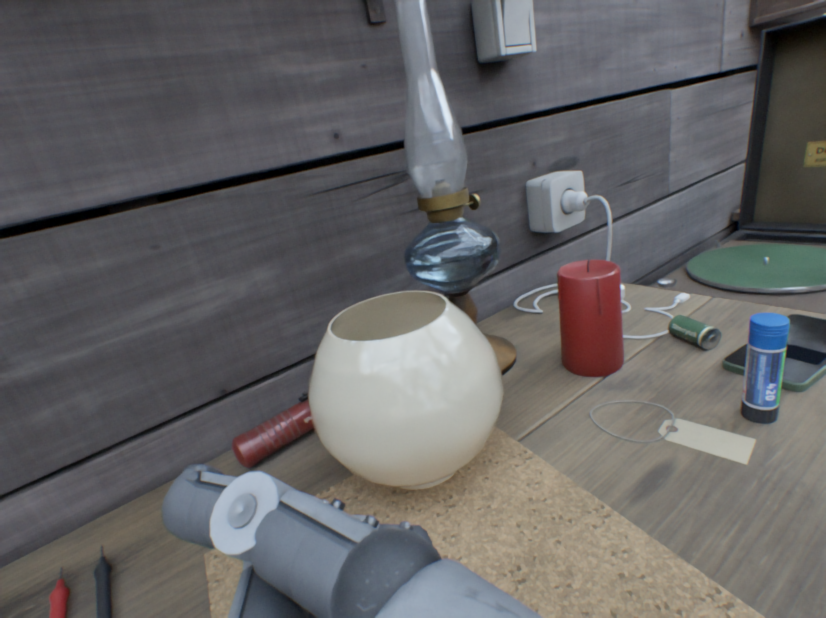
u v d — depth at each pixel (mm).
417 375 308
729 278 763
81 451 429
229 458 484
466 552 317
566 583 283
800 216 976
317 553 69
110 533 412
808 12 947
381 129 544
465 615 55
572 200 677
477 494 364
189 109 425
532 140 694
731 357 461
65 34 364
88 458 445
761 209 1029
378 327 443
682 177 985
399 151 563
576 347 487
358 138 529
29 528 418
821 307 645
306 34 472
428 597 58
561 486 355
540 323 640
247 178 538
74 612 339
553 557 301
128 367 438
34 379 397
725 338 512
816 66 892
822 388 406
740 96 1066
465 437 321
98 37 377
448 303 356
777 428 373
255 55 448
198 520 82
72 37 367
